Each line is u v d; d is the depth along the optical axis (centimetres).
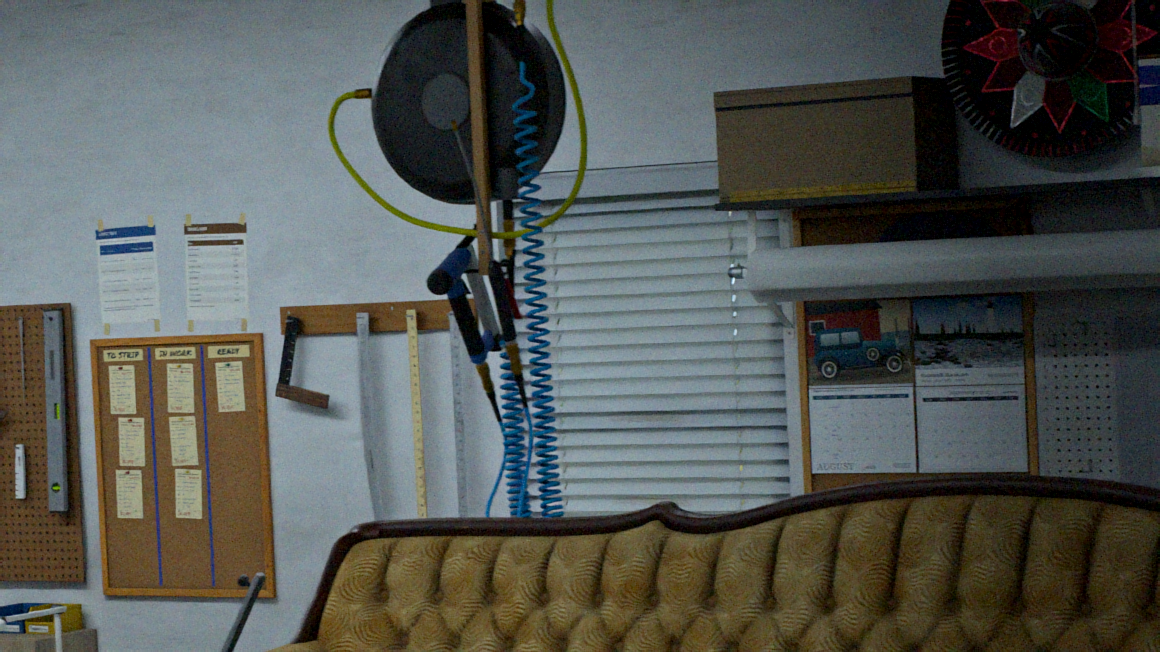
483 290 590.6
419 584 535.0
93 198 963.2
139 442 957.9
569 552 521.5
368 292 911.7
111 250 960.6
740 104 813.5
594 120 868.6
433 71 590.6
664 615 506.8
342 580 540.4
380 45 904.4
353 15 908.7
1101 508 475.8
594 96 868.1
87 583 973.4
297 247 924.0
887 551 489.5
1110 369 791.3
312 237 921.0
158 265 951.5
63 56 966.1
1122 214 789.8
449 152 589.8
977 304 810.5
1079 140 788.5
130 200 955.7
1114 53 785.7
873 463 828.4
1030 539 477.2
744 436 853.4
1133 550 466.7
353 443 917.6
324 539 925.1
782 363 846.6
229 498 941.2
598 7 865.8
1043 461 802.2
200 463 946.2
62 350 968.0
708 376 859.7
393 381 908.9
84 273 966.8
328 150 916.1
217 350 940.3
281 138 924.7
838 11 827.7
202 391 944.2
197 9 938.1
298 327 923.2
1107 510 474.6
